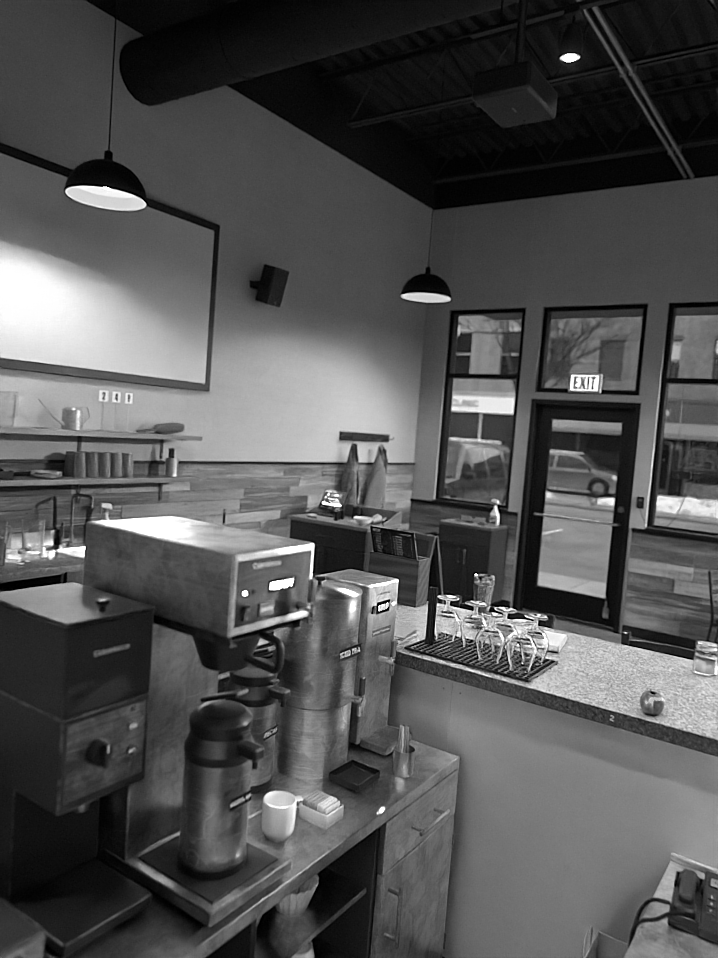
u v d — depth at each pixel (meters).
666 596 6.868
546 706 2.155
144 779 1.588
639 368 7.025
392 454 8.027
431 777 2.144
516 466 7.714
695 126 6.695
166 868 1.548
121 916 1.417
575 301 7.340
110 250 4.804
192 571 1.438
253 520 6.252
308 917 1.834
